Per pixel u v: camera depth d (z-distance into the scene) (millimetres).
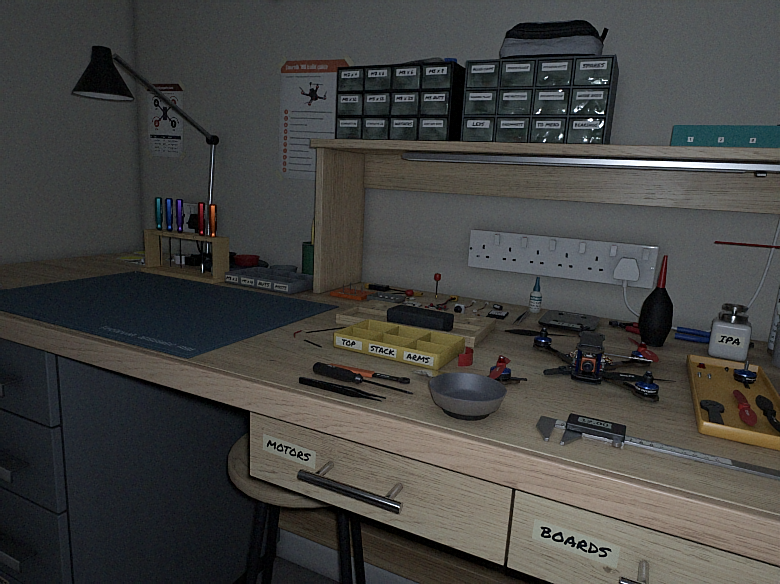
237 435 1392
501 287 1231
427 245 1295
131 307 994
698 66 999
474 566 1335
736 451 563
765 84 960
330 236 1223
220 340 829
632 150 882
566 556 558
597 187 1094
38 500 993
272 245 1500
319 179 1166
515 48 988
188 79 1538
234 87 1472
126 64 1220
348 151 1244
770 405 669
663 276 927
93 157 1542
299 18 1350
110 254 1592
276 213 1477
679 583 513
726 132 866
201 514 1310
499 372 681
